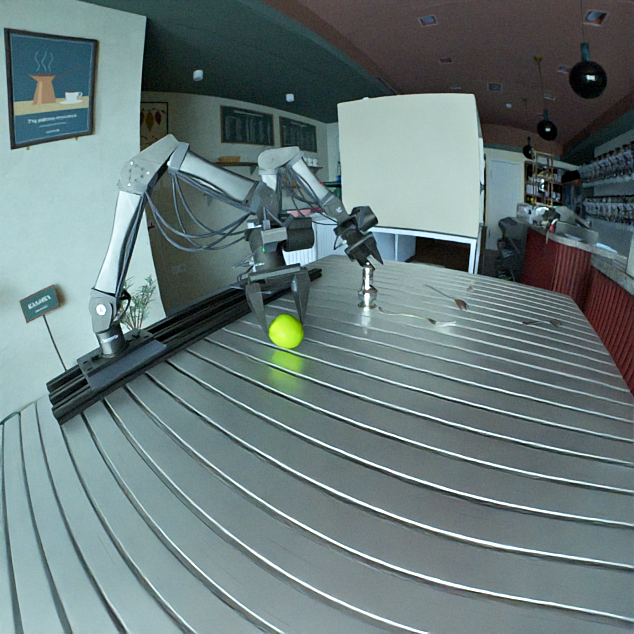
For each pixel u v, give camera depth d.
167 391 0.457
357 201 1.960
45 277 0.863
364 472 0.296
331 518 0.244
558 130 2.986
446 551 0.188
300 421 0.381
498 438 0.314
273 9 0.940
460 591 0.149
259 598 0.159
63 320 0.997
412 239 4.098
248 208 0.472
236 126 2.703
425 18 1.333
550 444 0.271
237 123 2.696
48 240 0.830
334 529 0.231
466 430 0.341
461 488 0.254
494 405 0.367
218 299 0.789
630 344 0.415
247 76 1.914
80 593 0.110
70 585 0.113
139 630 0.101
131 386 0.452
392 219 1.870
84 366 0.431
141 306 1.168
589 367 0.398
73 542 0.162
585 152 2.425
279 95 2.588
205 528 0.226
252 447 0.339
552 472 0.231
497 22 1.073
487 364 0.466
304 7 1.174
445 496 0.249
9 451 0.239
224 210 3.012
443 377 0.453
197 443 0.340
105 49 0.600
